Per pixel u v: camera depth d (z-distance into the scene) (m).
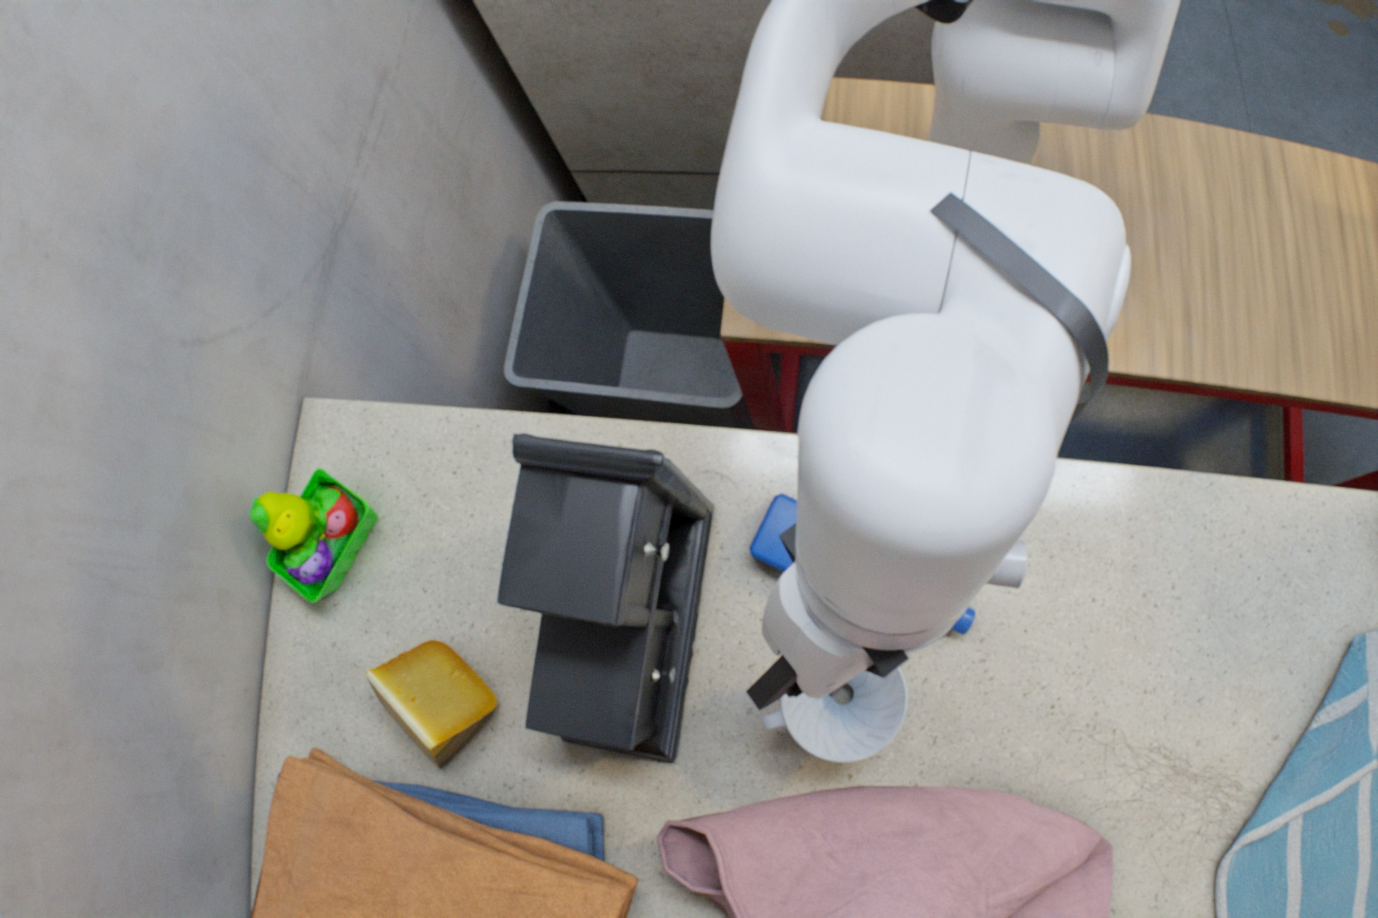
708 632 0.782
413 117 1.040
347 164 0.910
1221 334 0.798
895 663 0.344
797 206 0.262
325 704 0.819
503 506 0.829
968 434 0.226
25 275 0.492
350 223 0.937
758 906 0.638
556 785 0.776
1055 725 0.726
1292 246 0.801
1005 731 0.731
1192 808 0.692
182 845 0.696
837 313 0.275
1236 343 0.794
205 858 0.730
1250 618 0.714
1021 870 0.628
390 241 1.035
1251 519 0.729
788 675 0.417
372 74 0.925
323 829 0.667
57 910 0.520
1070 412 0.251
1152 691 0.717
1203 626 0.720
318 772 0.683
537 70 1.180
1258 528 0.727
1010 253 0.245
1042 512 0.760
